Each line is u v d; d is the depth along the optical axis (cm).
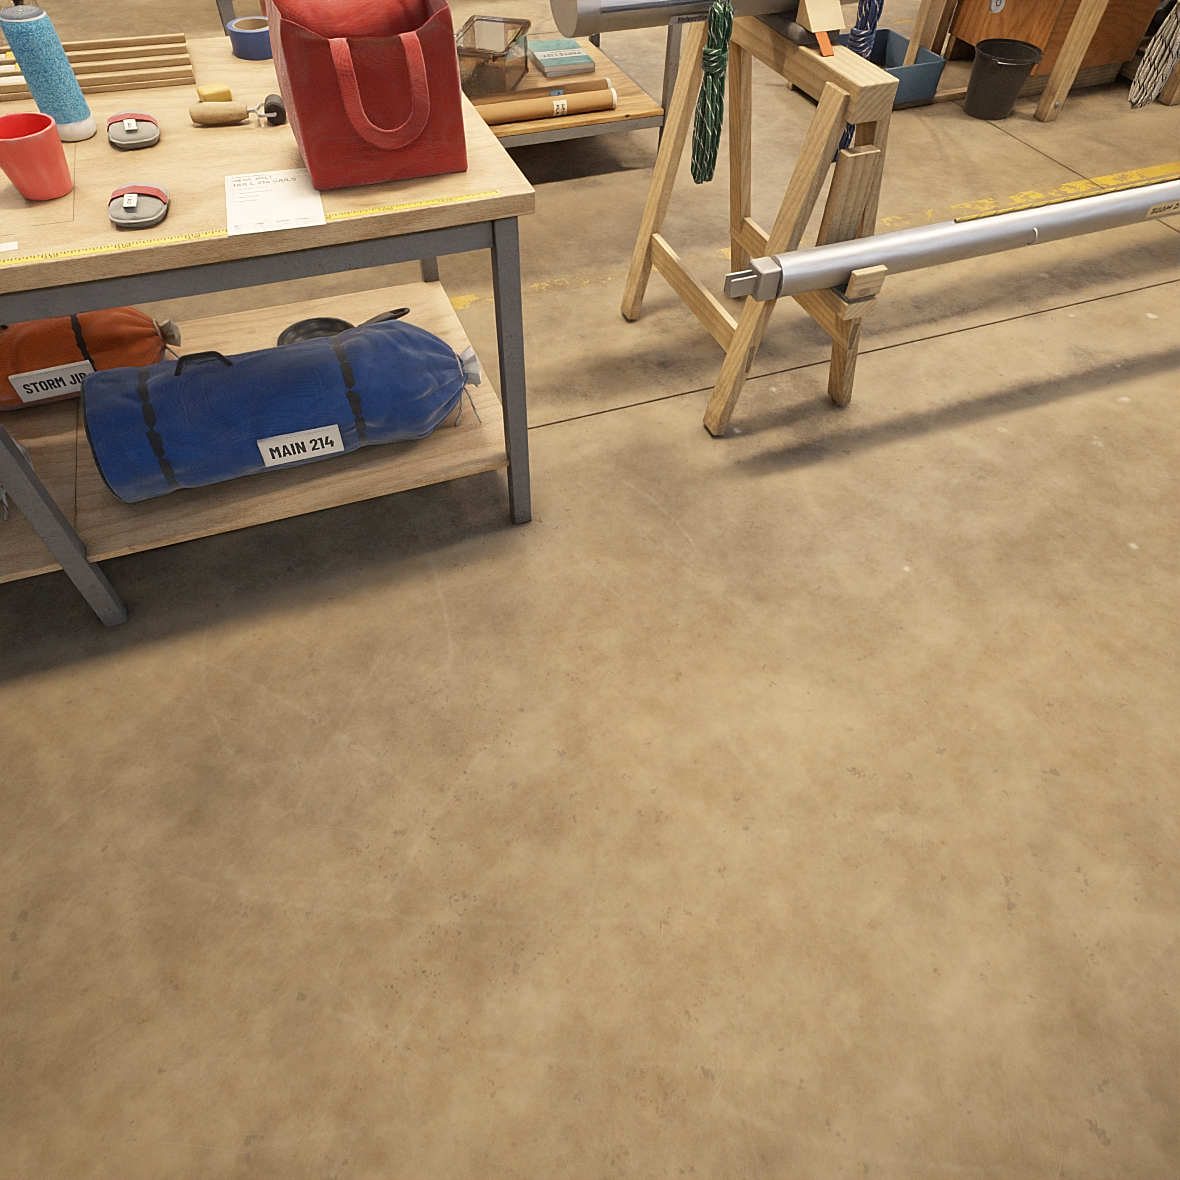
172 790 152.5
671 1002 130.5
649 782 154.9
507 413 172.4
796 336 252.7
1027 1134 120.3
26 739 159.0
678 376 238.5
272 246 129.0
